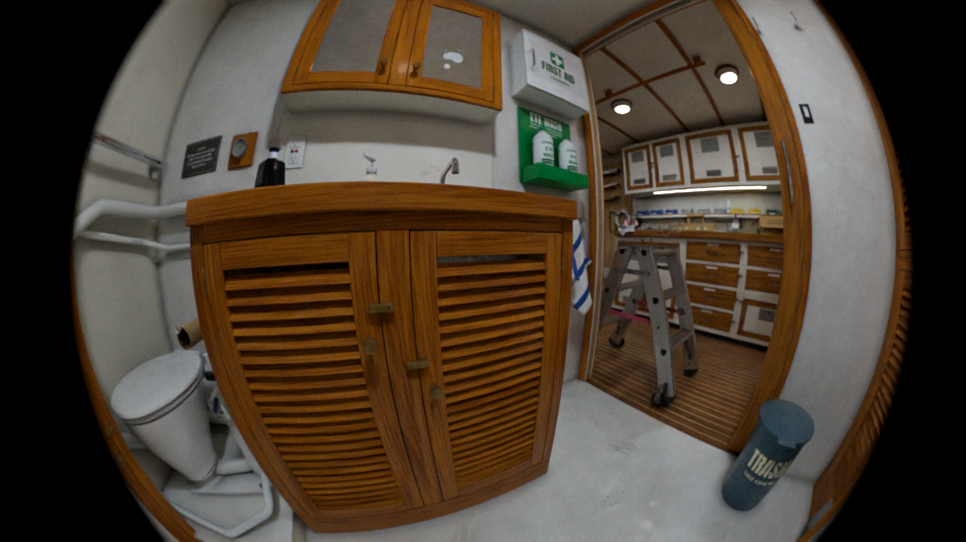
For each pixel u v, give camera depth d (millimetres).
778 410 259
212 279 212
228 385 223
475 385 466
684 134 1667
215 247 213
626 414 889
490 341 481
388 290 370
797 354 295
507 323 500
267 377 278
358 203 319
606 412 932
